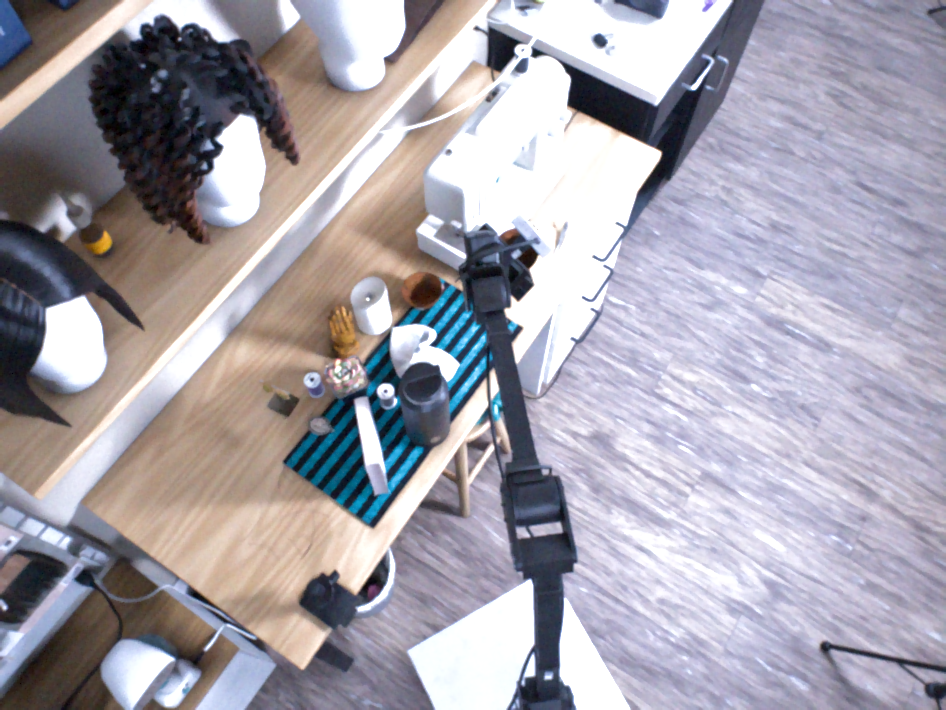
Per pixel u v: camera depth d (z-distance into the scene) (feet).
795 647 7.166
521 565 3.402
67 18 2.375
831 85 10.152
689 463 7.920
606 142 6.366
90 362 3.188
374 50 3.910
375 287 5.341
